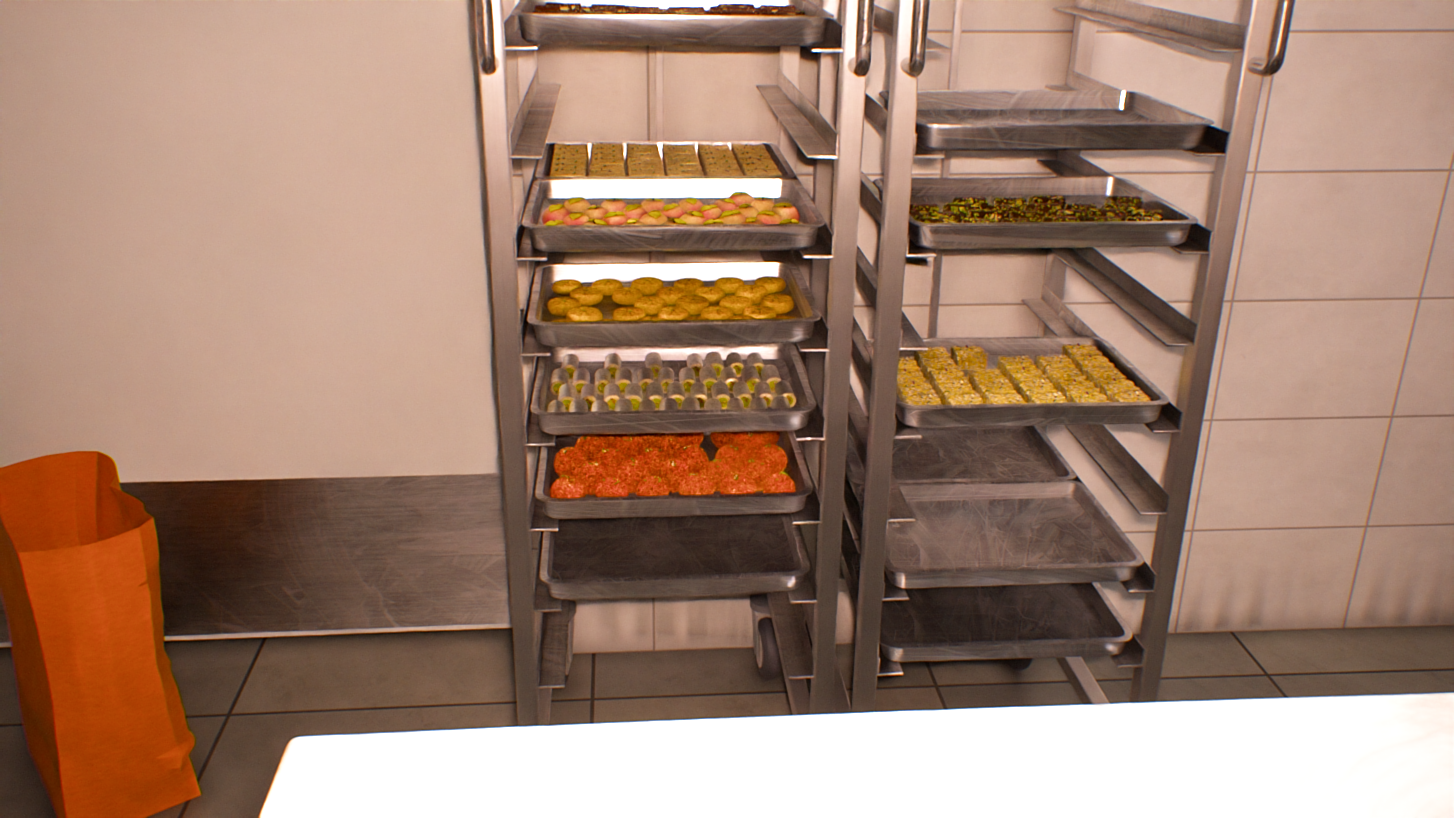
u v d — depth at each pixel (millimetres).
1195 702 545
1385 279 1979
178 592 2082
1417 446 2098
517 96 1758
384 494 2047
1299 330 1999
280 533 2057
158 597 1643
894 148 1296
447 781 489
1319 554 2162
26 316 1890
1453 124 1893
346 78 1800
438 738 513
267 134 1820
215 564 2068
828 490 1439
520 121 1389
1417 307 2002
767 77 1778
